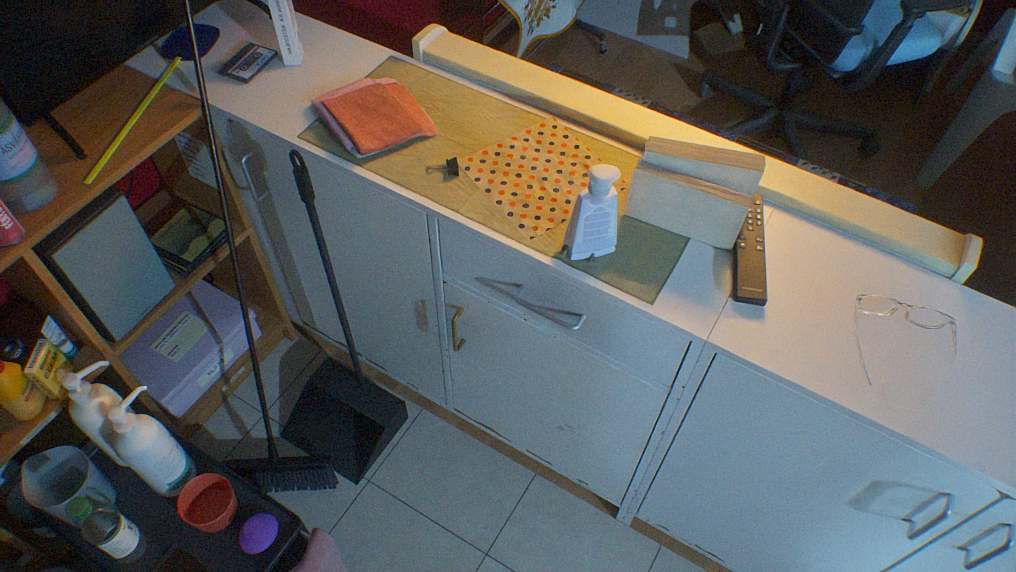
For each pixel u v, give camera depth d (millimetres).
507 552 1605
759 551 1390
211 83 1323
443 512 1656
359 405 1719
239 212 1506
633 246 1110
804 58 2087
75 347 1363
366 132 1213
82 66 1210
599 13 2762
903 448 952
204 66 1353
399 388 1845
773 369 985
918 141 2458
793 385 979
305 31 1425
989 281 2097
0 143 1019
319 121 1264
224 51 1381
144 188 1593
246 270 1727
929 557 1098
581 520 1652
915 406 956
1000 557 1004
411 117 1240
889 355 1003
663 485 1408
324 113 1243
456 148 1230
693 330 1021
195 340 1676
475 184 1180
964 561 1019
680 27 2621
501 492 1688
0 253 1075
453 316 1319
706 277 1078
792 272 1088
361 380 1729
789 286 1072
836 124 2315
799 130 2474
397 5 2121
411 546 1608
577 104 1276
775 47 2033
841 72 1966
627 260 1093
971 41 2817
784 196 1156
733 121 2493
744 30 2806
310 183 1195
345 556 1591
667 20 2629
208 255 1499
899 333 1025
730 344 1008
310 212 1245
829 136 2460
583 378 1277
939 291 1073
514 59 1349
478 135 1251
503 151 1227
